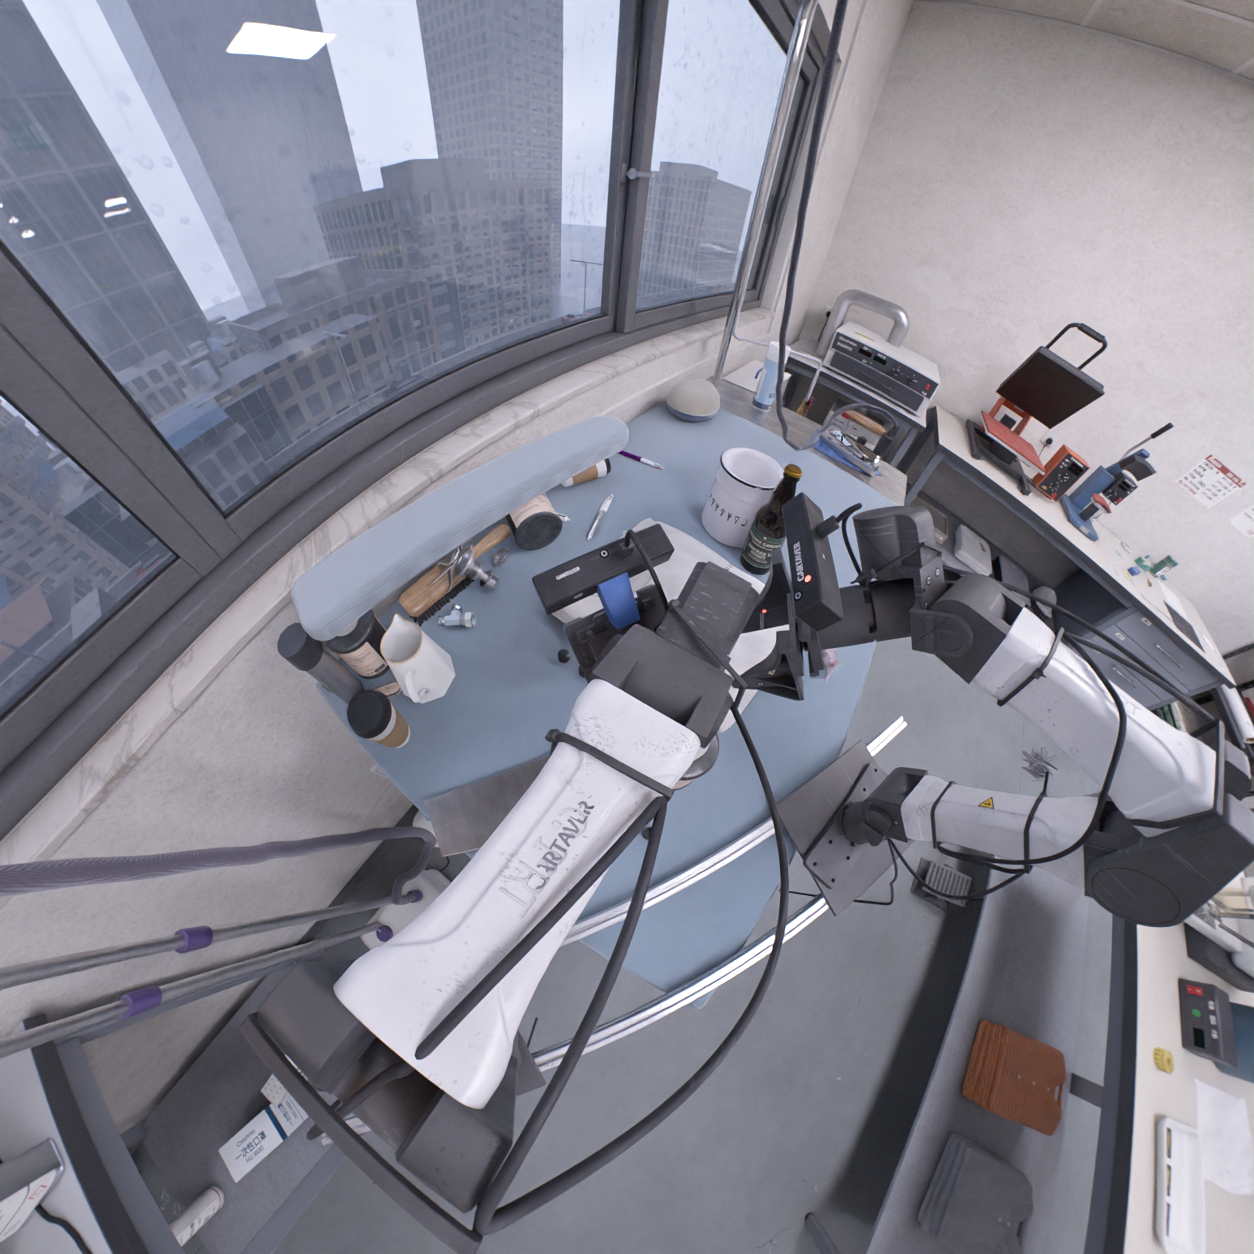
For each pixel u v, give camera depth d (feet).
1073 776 4.611
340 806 2.593
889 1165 1.924
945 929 3.432
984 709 5.273
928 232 3.889
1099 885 0.488
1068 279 3.075
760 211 2.316
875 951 3.356
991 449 4.864
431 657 1.671
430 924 0.343
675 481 2.839
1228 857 0.274
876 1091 2.406
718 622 0.876
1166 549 4.107
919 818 1.079
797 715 1.958
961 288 4.204
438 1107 0.201
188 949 0.801
